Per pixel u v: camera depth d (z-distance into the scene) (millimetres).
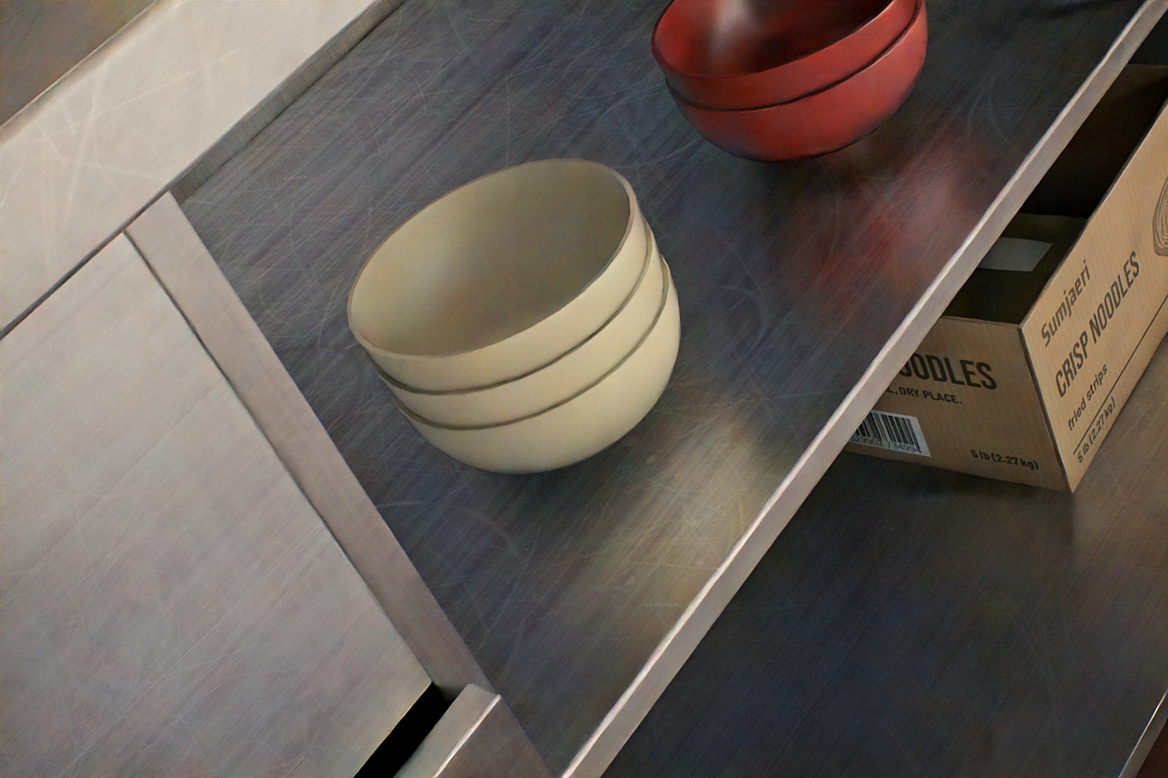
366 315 847
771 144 936
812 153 943
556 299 870
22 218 421
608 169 840
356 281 851
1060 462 1218
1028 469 1244
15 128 417
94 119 431
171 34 444
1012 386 1189
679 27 1004
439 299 887
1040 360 1168
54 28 457
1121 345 1263
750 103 919
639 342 803
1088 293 1210
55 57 440
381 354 793
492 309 884
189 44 448
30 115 420
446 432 810
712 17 1019
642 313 800
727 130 940
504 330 867
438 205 882
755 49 1022
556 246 887
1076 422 1223
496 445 804
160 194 449
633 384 804
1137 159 1240
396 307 871
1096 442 1253
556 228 886
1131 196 1241
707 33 1017
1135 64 1318
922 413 1268
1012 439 1230
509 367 774
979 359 1189
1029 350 1155
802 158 950
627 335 794
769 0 1025
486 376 777
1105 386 1252
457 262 893
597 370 789
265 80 467
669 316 820
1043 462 1228
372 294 859
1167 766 1204
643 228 811
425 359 776
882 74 915
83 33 445
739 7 1024
